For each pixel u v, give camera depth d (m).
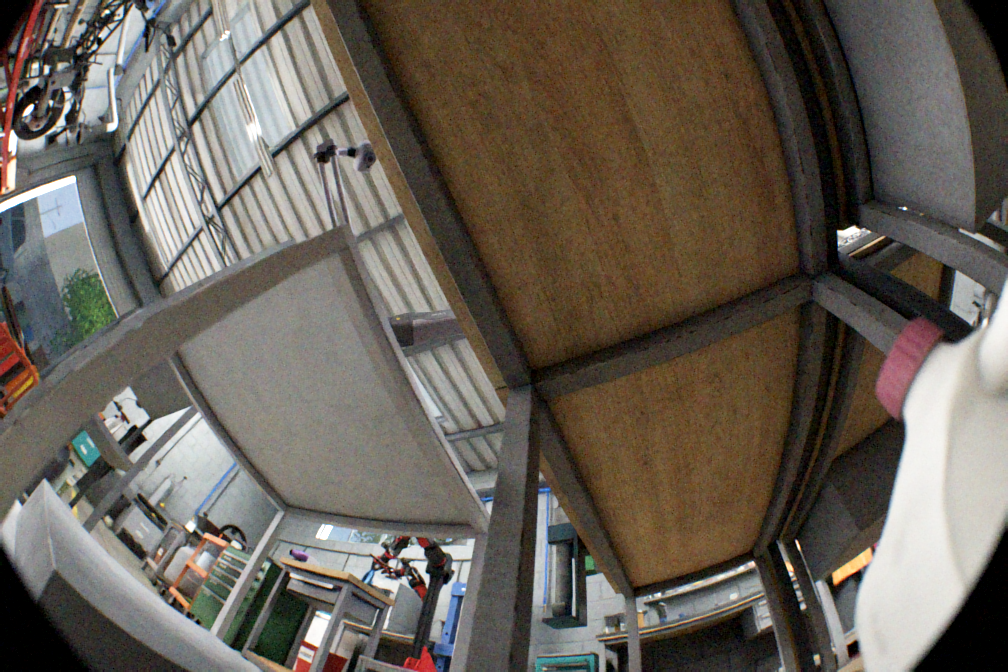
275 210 3.133
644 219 0.417
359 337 0.358
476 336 0.515
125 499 1.940
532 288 0.474
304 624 1.121
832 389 0.483
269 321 0.398
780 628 0.434
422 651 0.994
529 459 0.360
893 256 0.320
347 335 0.388
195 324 0.150
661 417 0.543
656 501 0.647
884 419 0.502
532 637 1.951
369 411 0.436
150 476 2.690
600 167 0.399
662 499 0.643
